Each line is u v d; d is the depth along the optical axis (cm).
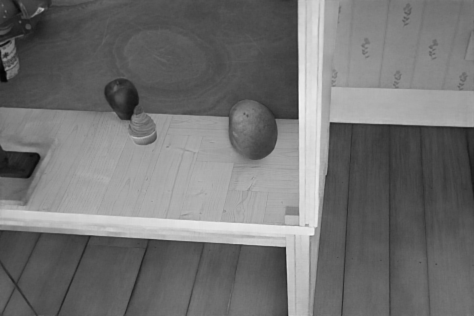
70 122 134.0
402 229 212.7
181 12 161.8
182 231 119.8
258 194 117.4
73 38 155.7
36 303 198.8
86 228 121.4
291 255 120.6
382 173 231.1
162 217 114.6
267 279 201.1
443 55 223.7
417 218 215.7
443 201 220.4
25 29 115.4
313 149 96.1
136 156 126.0
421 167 232.4
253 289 198.7
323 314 191.3
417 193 223.5
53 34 157.3
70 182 121.7
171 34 155.1
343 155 238.5
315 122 91.7
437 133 244.5
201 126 131.4
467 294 194.0
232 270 204.2
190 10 162.3
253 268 204.3
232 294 197.7
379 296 194.9
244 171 121.8
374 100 241.7
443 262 202.6
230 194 117.8
